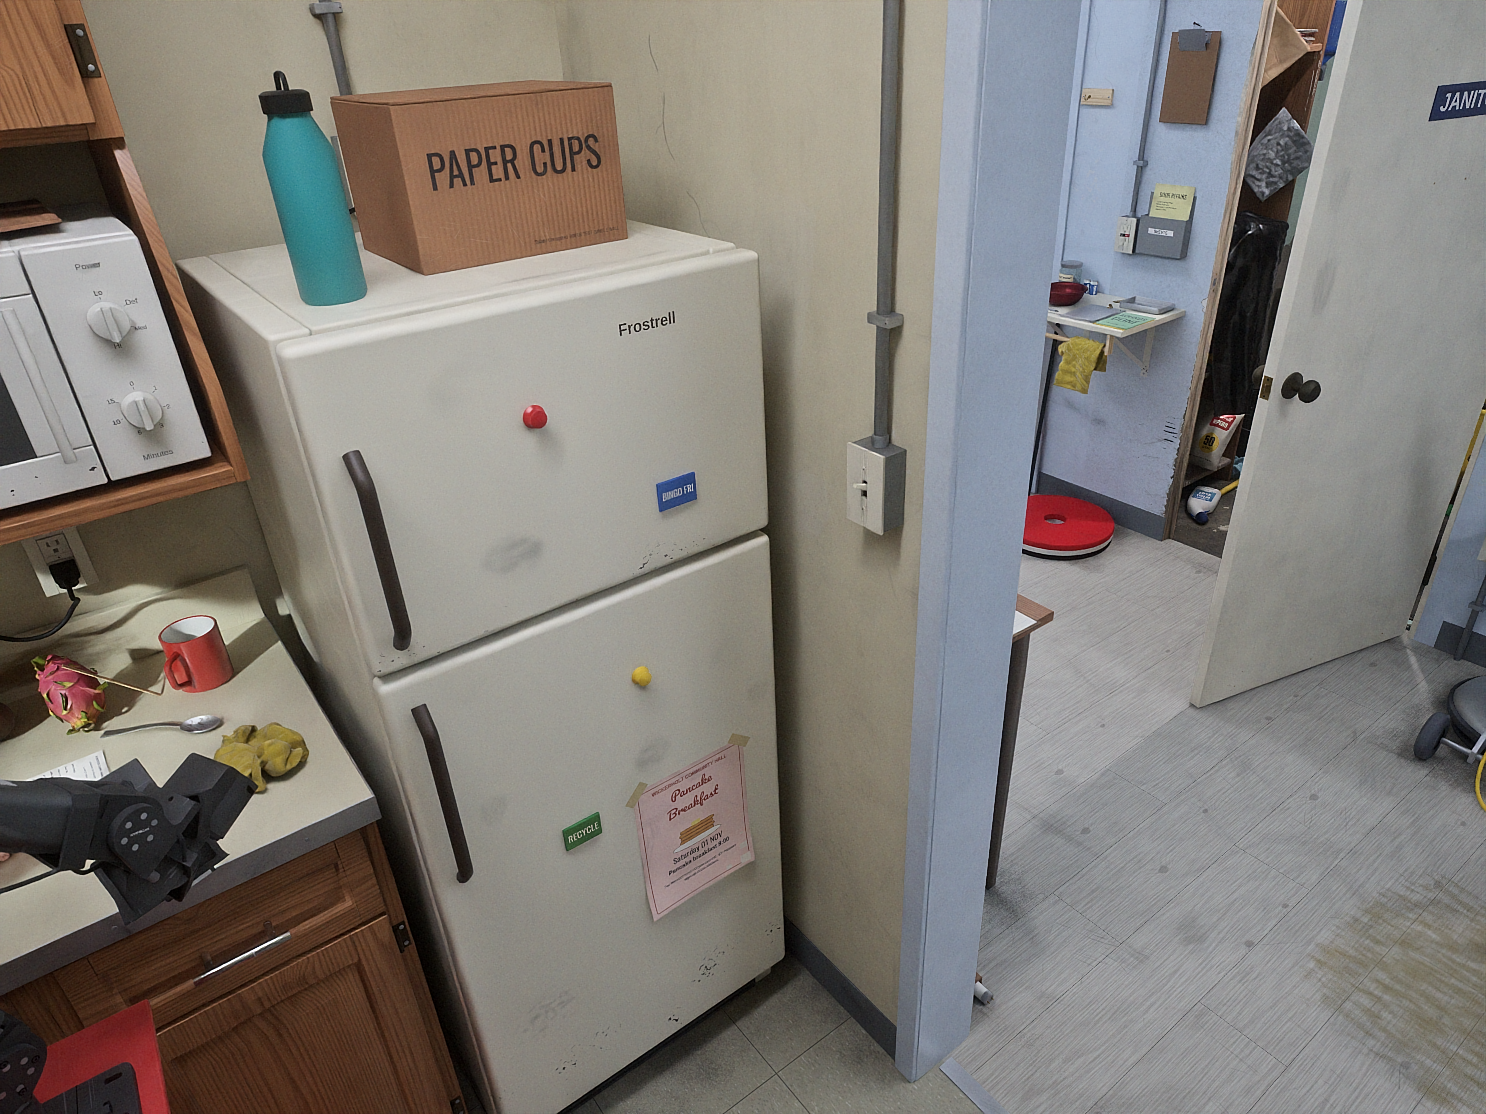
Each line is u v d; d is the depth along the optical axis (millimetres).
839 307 1297
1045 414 3863
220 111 1399
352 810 1265
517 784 1357
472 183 1210
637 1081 1868
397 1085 1538
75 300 1049
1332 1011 1927
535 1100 1640
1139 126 3171
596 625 1337
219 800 940
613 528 1292
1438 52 2026
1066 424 3796
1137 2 3045
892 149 1110
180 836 893
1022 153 1075
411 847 1400
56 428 1045
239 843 1213
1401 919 2109
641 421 1256
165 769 1345
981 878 1687
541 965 1524
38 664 1415
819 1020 1963
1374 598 2857
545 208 1279
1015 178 1083
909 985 1720
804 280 1337
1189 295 3222
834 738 1672
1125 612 3214
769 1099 1825
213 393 1150
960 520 1260
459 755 1278
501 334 1096
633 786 1500
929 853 1545
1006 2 979
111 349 1085
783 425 1489
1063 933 2119
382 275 1234
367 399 1033
